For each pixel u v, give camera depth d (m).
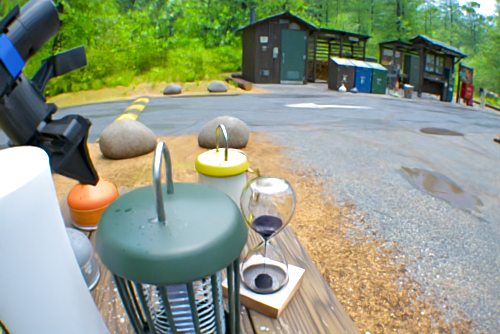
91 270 0.326
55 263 0.134
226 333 0.289
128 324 0.283
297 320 0.310
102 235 0.157
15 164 0.128
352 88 9.109
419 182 2.256
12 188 0.102
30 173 0.117
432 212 1.767
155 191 0.159
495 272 1.089
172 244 0.152
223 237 0.166
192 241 0.156
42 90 0.226
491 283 1.021
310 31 11.068
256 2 15.073
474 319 0.842
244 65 11.325
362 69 8.938
